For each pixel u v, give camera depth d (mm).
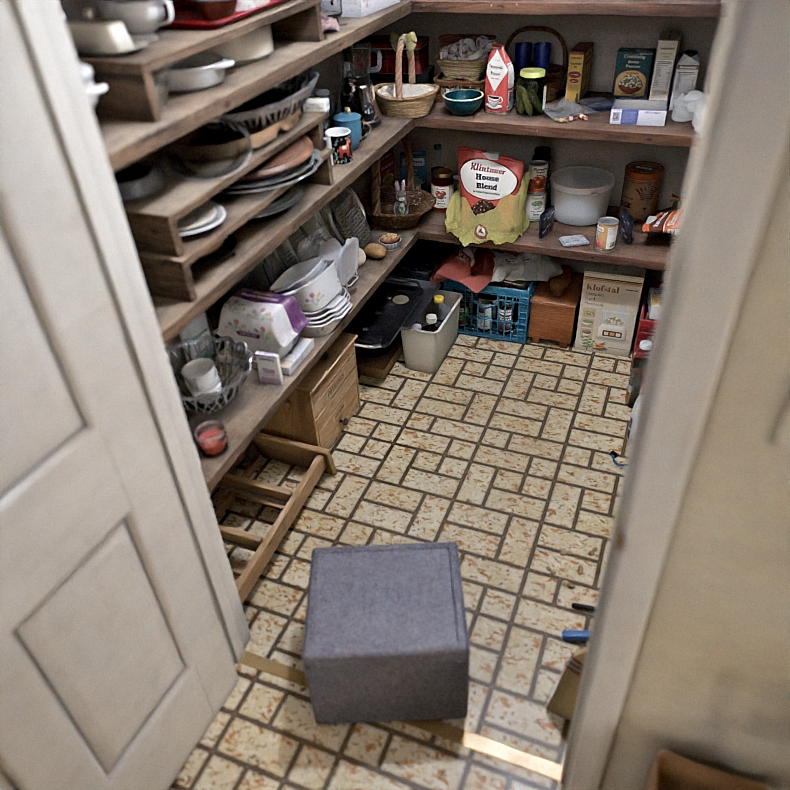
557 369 2977
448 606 1707
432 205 2851
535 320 3060
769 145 678
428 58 2783
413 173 2965
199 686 1721
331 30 2047
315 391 2410
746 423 880
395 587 1761
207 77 1564
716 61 698
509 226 2817
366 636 1650
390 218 2840
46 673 1250
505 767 1707
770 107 660
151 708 1562
